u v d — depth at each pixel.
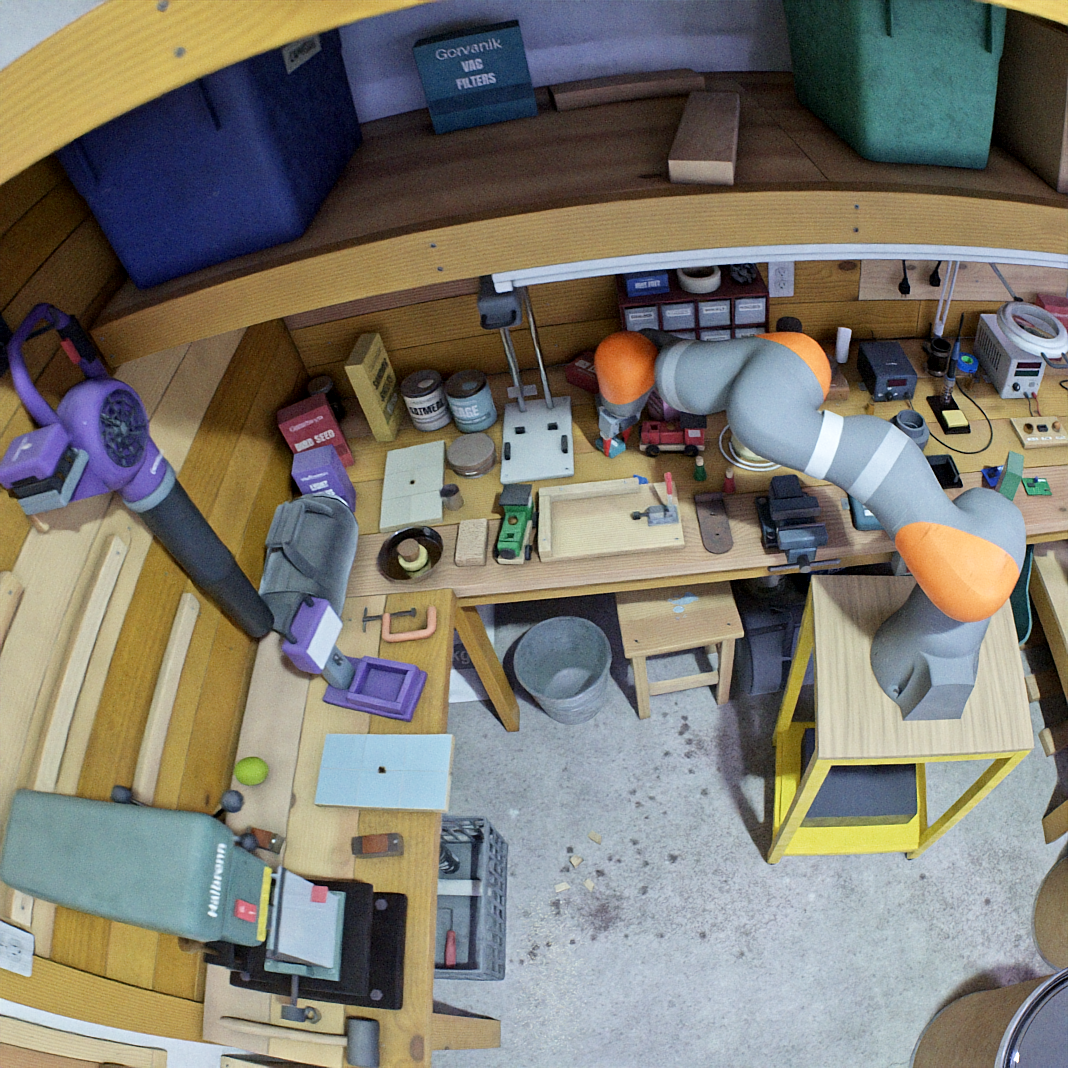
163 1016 0.930
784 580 2.405
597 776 2.180
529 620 2.579
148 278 1.030
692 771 2.130
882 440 1.008
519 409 1.861
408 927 1.126
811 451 1.044
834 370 1.687
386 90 1.348
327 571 1.488
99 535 1.065
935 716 1.197
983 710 1.194
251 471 1.631
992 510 0.951
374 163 1.179
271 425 1.747
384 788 1.283
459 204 0.970
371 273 0.981
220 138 0.840
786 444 1.053
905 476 0.992
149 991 0.921
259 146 0.864
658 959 1.788
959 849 1.764
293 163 0.953
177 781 1.191
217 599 1.291
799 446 1.046
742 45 1.233
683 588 2.002
